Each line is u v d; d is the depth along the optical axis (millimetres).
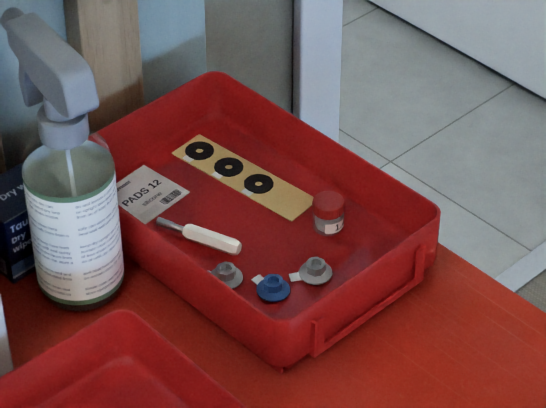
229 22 1313
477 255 2211
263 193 1119
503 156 2393
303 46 1384
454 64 2591
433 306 1038
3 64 1083
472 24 2553
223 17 1304
